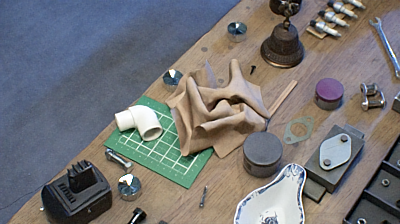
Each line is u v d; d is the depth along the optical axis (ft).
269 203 3.375
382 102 3.771
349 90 3.906
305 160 3.606
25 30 8.279
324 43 4.142
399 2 4.363
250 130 3.614
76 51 8.051
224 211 3.418
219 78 3.973
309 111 3.813
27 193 6.829
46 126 7.356
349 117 3.784
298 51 4.006
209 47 4.130
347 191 3.484
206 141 3.587
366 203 3.428
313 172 3.430
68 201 3.262
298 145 3.668
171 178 3.530
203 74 3.715
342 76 3.974
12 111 7.491
